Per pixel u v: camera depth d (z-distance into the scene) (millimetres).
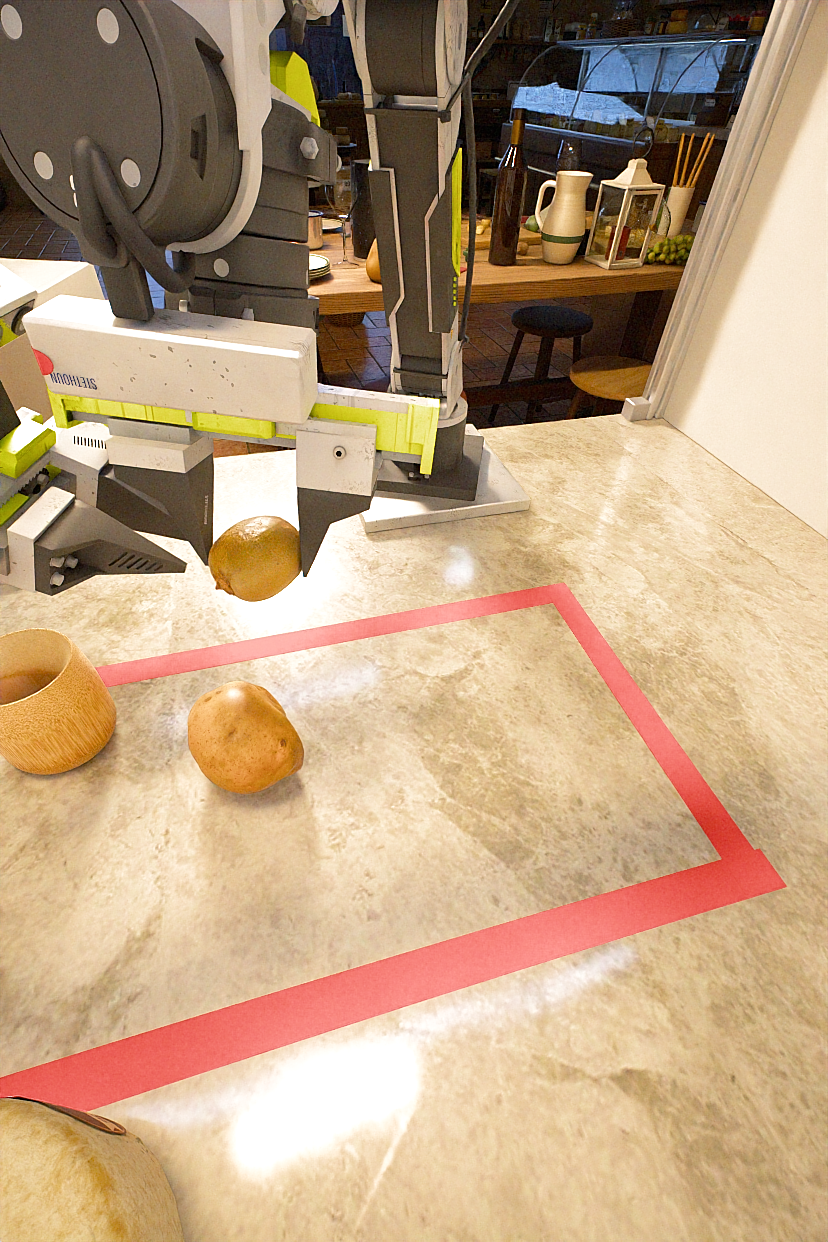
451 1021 309
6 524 262
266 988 318
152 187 153
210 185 166
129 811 391
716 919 350
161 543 613
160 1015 308
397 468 680
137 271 170
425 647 510
